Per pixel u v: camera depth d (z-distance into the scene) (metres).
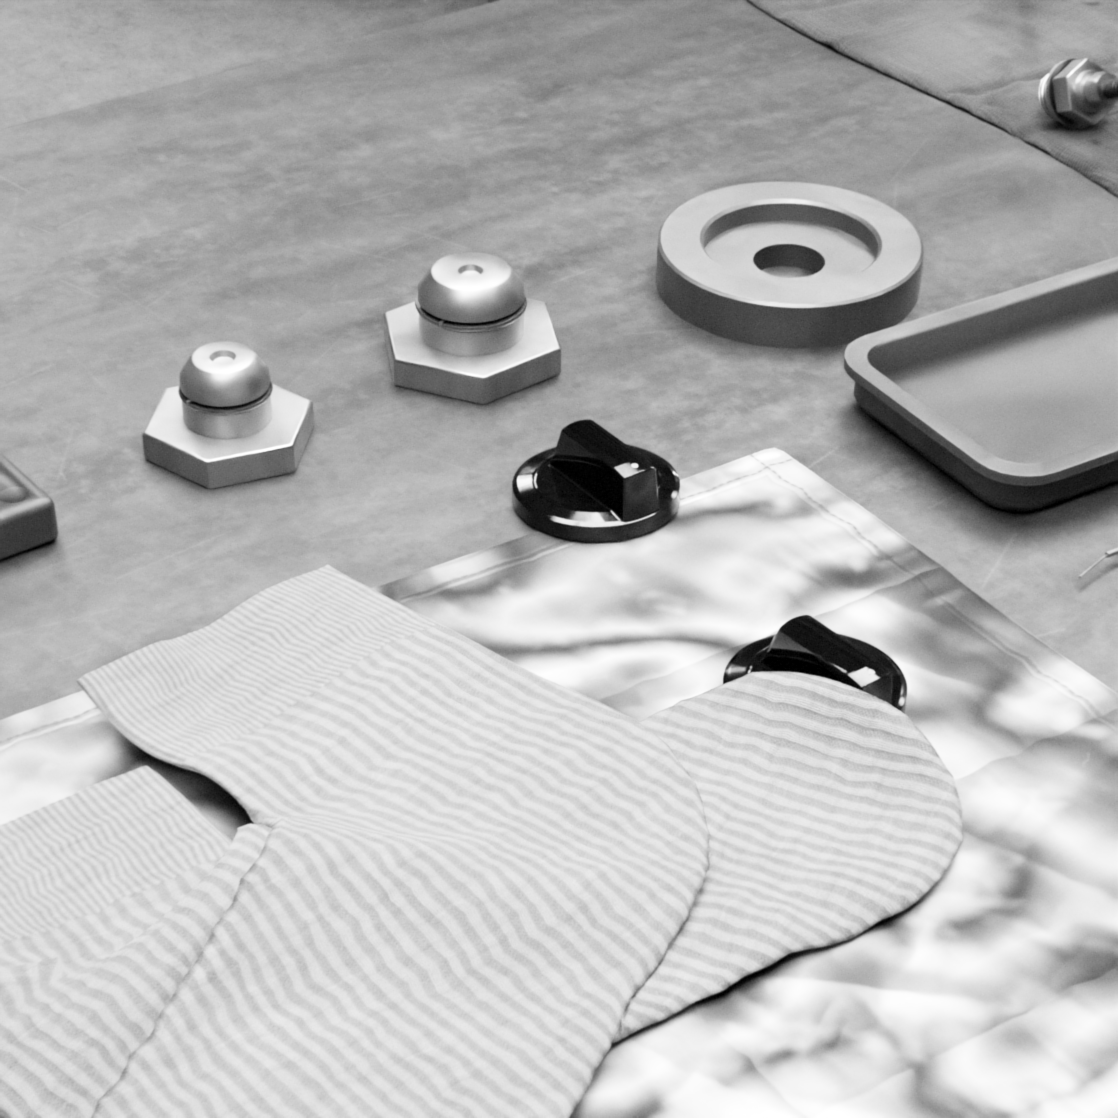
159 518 0.836
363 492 0.848
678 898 0.688
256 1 3.059
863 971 0.686
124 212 0.985
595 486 0.831
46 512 0.815
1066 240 0.979
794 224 0.966
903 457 0.868
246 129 1.036
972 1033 0.669
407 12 3.042
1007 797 0.739
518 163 1.018
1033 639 0.794
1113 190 1.007
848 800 0.729
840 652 0.749
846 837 0.719
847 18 1.115
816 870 0.706
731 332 0.920
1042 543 0.833
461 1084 0.643
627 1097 0.651
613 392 0.895
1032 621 0.802
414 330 0.903
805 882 0.703
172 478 0.853
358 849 0.682
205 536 0.829
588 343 0.919
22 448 0.865
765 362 0.911
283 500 0.844
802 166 1.019
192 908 0.664
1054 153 1.028
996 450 0.867
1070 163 1.023
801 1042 0.666
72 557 0.820
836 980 0.683
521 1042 0.654
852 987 0.681
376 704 0.754
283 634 0.780
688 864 0.699
